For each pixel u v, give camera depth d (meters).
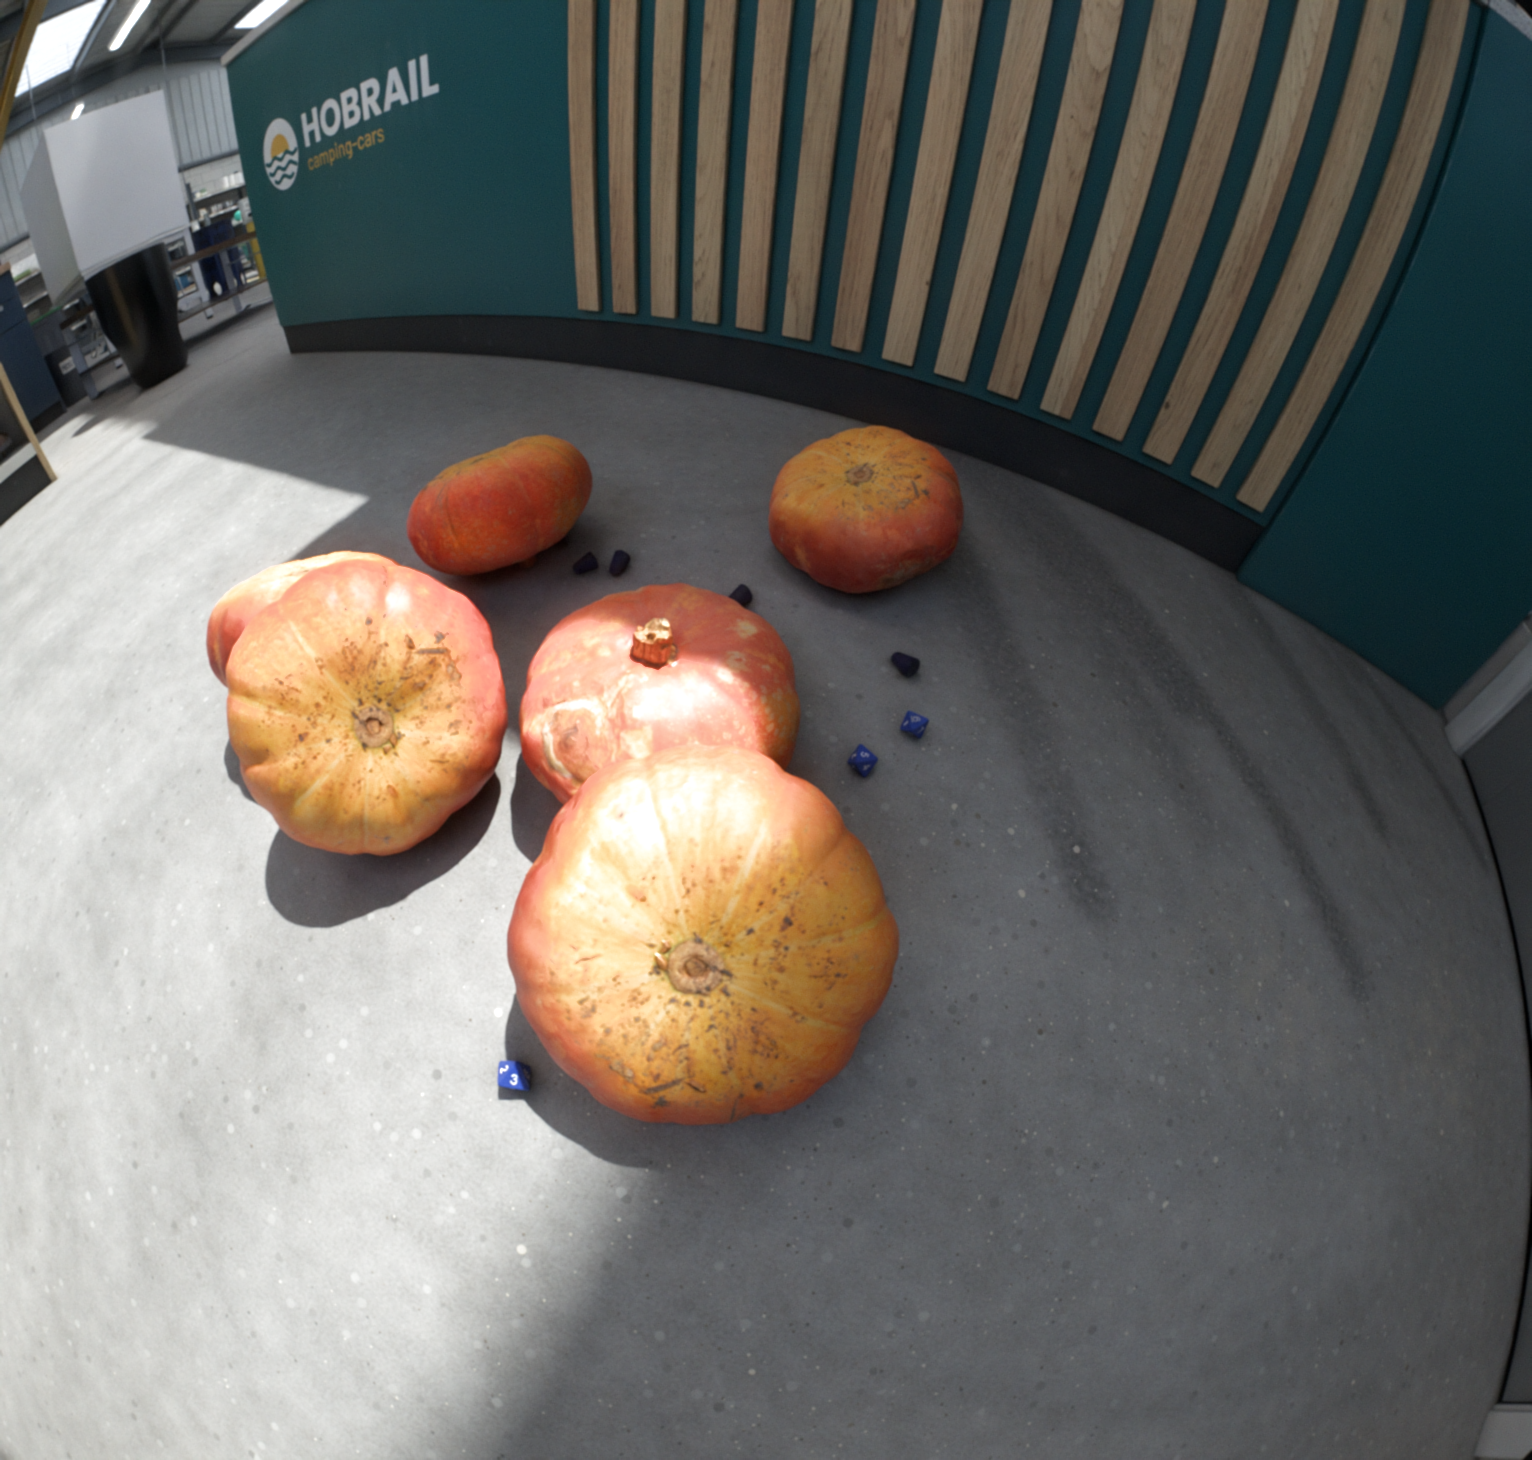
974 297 0.571
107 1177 0.162
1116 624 0.545
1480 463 0.322
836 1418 0.166
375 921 0.312
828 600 0.521
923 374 0.688
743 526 0.585
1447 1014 0.275
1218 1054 0.286
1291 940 0.335
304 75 0.476
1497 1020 0.258
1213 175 0.323
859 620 0.507
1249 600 0.625
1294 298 0.368
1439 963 0.308
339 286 0.906
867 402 0.760
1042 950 0.335
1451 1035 0.262
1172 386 0.529
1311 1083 0.264
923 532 0.450
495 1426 0.145
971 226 0.504
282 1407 0.115
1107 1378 0.165
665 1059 0.208
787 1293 0.212
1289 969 0.320
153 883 0.294
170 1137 0.197
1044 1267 0.215
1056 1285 0.208
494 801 0.373
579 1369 0.176
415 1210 0.215
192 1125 0.207
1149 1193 0.235
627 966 0.213
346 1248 0.192
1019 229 0.489
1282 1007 0.302
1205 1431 0.123
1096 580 0.591
